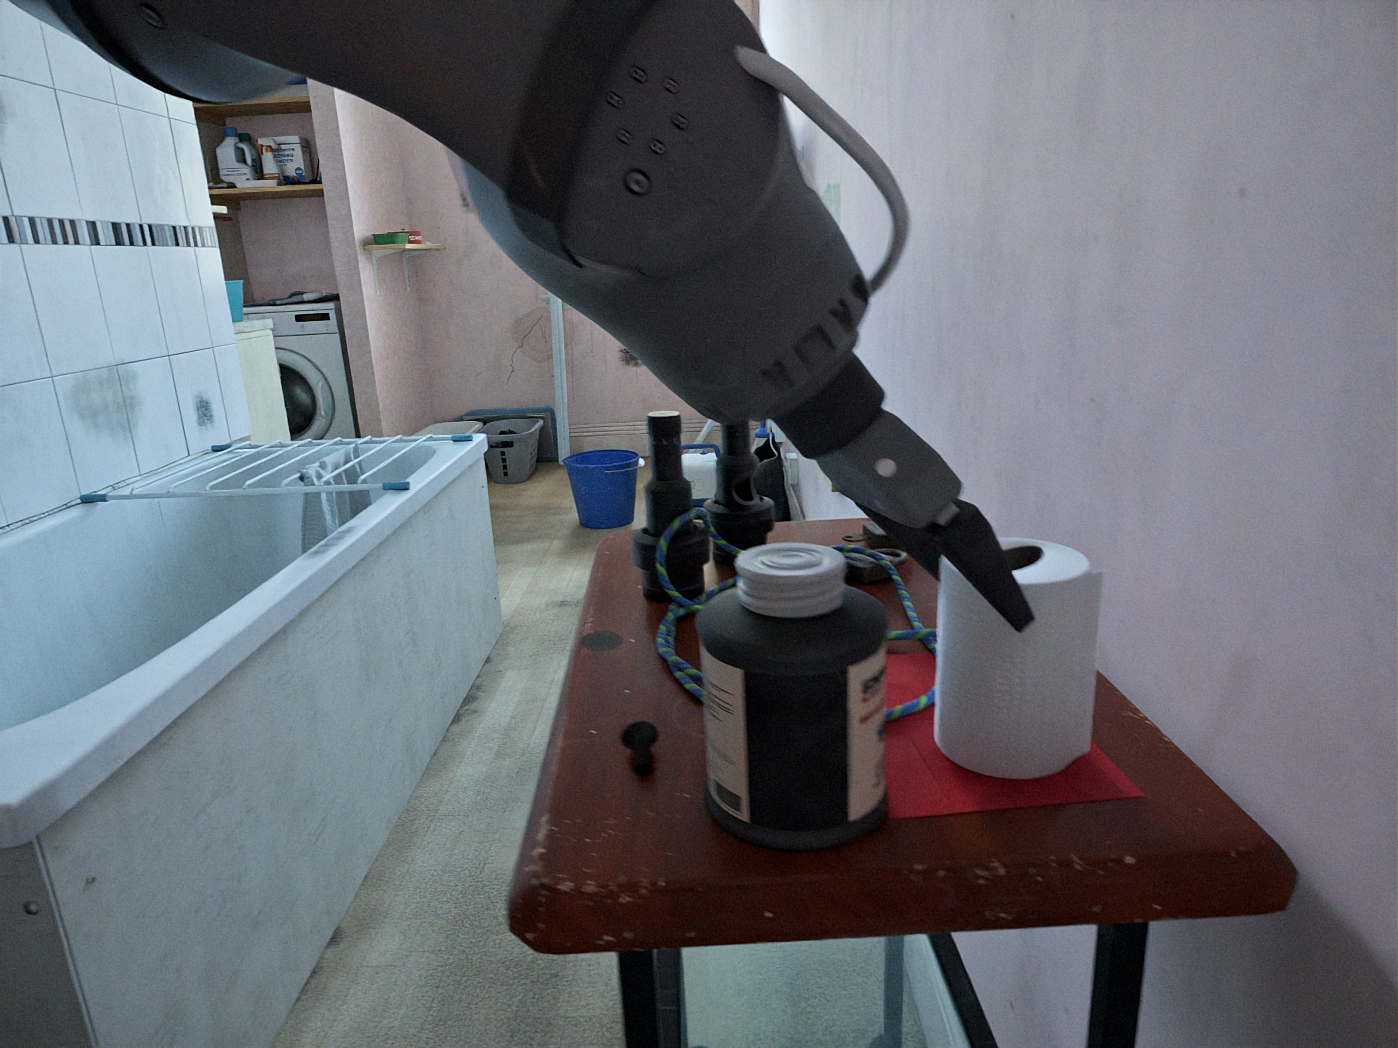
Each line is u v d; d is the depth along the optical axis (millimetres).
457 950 1378
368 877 1554
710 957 1341
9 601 1618
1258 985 453
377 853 1617
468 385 4680
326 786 1424
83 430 1903
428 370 4663
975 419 912
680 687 576
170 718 1010
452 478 2110
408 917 1454
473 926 1427
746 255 351
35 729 921
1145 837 411
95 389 1944
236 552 2320
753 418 417
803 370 374
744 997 1266
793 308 362
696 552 707
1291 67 400
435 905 1478
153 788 998
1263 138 422
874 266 1446
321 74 300
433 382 4679
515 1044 1207
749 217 324
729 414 393
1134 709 523
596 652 634
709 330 364
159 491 2064
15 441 1718
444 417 4729
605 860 413
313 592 1373
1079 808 435
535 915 395
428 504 1974
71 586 1771
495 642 2501
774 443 3214
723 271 351
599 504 3471
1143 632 563
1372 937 371
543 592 2864
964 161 916
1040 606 432
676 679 587
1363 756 372
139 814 973
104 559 1870
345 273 3821
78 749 878
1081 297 638
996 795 447
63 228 1867
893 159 1265
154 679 1024
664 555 700
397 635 1757
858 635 394
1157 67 518
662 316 364
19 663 1628
